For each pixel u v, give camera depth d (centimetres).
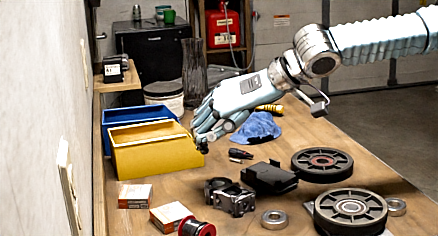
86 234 60.6
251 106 80.6
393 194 87.5
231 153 107.9
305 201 87.6
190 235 74.2
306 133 119.7
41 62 38.7
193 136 89.2
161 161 100.6
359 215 74.5
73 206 44.6
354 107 411.4
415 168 291.5
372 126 366.0
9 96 24.7
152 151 99.2
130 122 109.9
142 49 331.8
